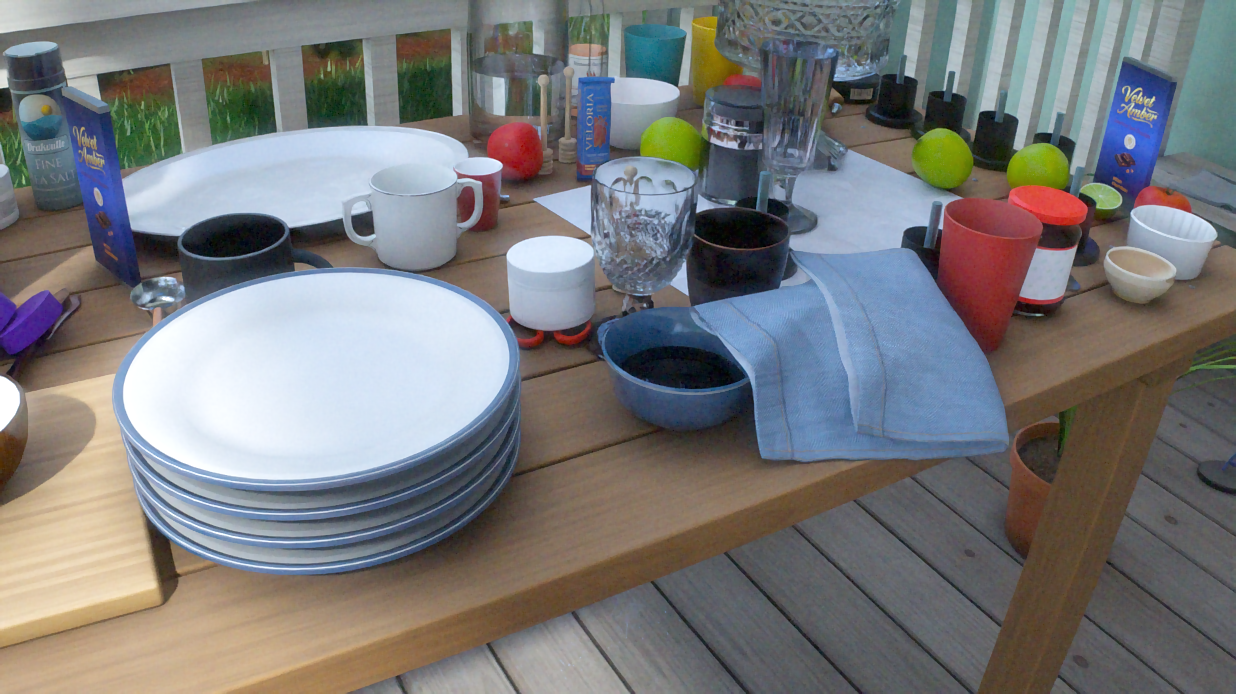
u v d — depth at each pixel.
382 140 1.132
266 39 1.178
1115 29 2.046
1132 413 1.015
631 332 0.737
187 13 1.114
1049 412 0.799
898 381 0.704
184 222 0.950
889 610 1.589
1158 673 1.480
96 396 0.672
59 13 1.004
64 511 0.567
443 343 0.660
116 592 0.515
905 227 1.036
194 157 1.057
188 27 1.122
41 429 0.635
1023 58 2.745
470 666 1.450
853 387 0.689
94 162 0.797
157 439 0.533
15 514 0.561
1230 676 1.466
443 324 0.674
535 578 0.574
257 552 0.547
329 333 0.668
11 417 0.551
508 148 1.054
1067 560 1.133
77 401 0.665
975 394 0.723
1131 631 1.553
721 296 0.776
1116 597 1.622
